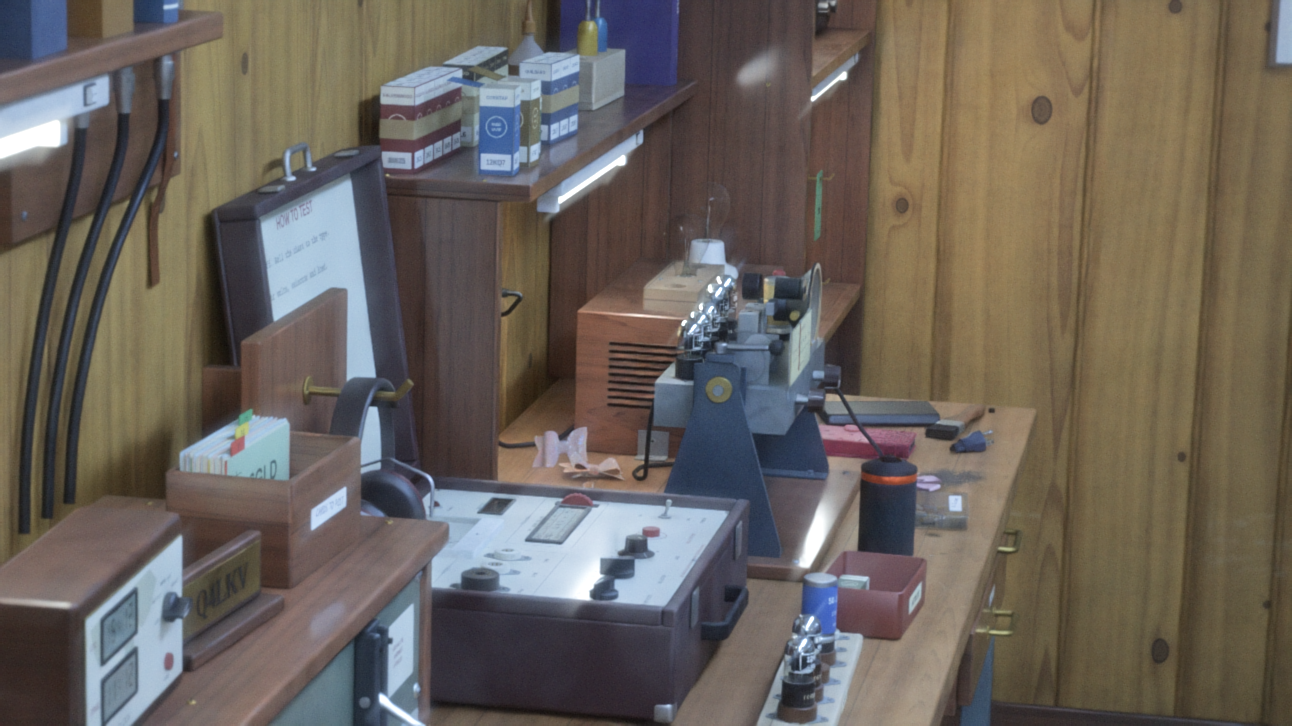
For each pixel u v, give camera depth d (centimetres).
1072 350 524.7
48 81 201.0
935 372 529.9
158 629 211.7
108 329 277.0
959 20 518.0
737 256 450.9
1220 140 513.7
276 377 270.5
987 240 523.8
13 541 258.4
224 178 305.9
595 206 448.8
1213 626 529.3
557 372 454.7
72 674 195.2
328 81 338.1
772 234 449.3
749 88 445.8
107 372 277.5
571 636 301.1
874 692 314.3
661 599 306.2
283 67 322.0
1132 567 529.9
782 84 444.8
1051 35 515.3
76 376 268.0
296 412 277.0
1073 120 517.3
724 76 446.2
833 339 526.5
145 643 208.8
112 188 266.8
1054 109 517.5
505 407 431.6
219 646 227.6
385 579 248.3
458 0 391.2
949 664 324.7
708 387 352.9
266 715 217.9
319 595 243.4
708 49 445.9
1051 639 535.0
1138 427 525.1
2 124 196.1
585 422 409.8
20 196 250.6
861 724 304.4
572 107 383.2
